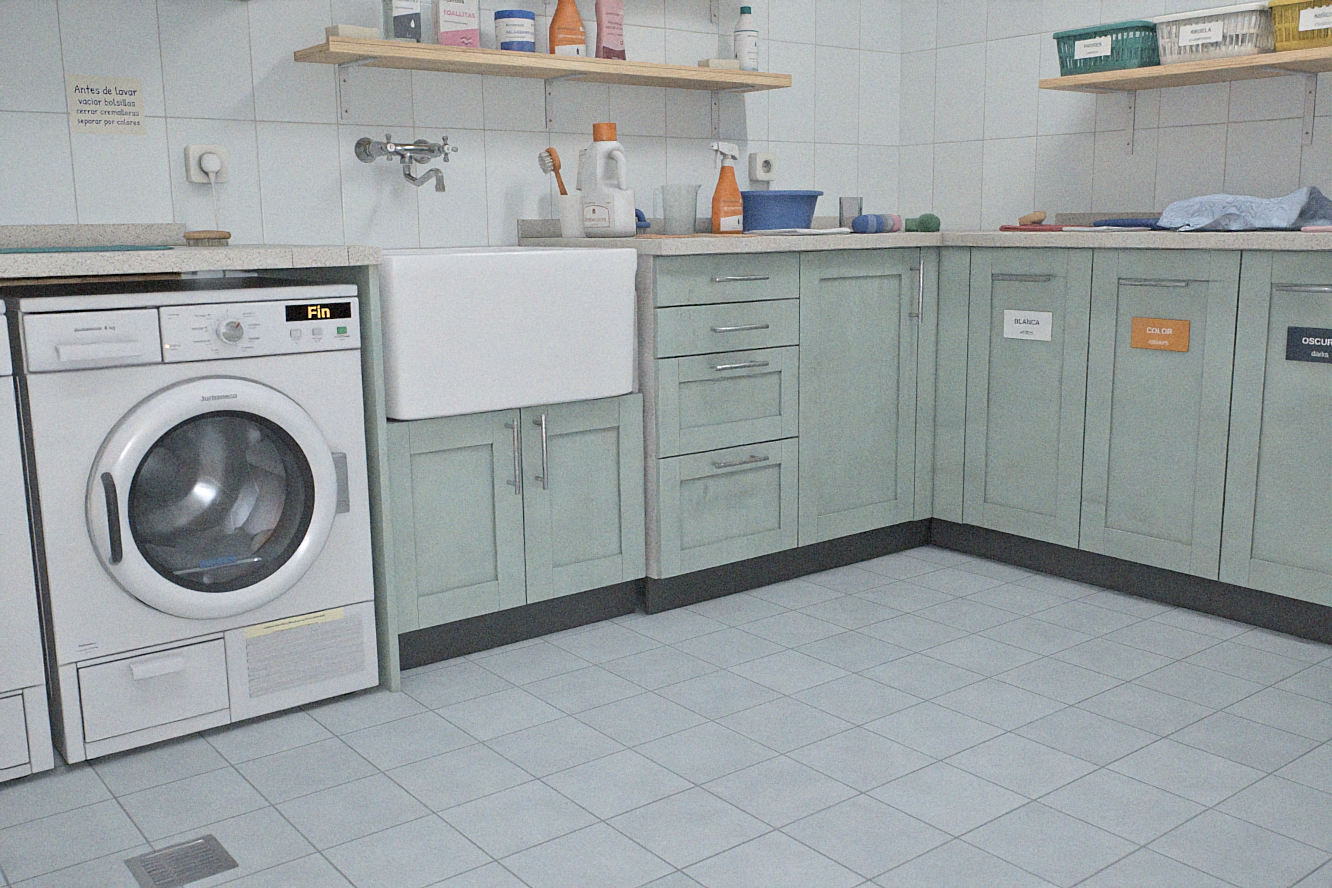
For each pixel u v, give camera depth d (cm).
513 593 279.0
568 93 335.1
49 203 260.6
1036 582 329.3
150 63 269.1
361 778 217.8
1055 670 265.4
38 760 217.3
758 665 270.6
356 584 250.2
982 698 250.5
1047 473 328.3
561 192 324.4
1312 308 269.2
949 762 221.3
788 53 381.8
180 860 189.9
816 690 255.9
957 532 360.2
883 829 197.4
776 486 321.1
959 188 400.2
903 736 232.7
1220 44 299.6
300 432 233.8
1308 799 205.7
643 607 312.1
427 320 252.6
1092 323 311.3
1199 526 295.2
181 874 185.8
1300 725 235.4
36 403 209.3
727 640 286.9
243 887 182.5
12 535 209.7
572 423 282.7
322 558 245.0
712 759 223.8
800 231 314.3
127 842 196.2
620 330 283.2
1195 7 331.7
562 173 337.4
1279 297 274.5
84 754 222.1
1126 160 352.8
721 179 336.8
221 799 210.5
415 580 263.2
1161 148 344.1
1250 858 187.2
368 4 297.4
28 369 208.3
